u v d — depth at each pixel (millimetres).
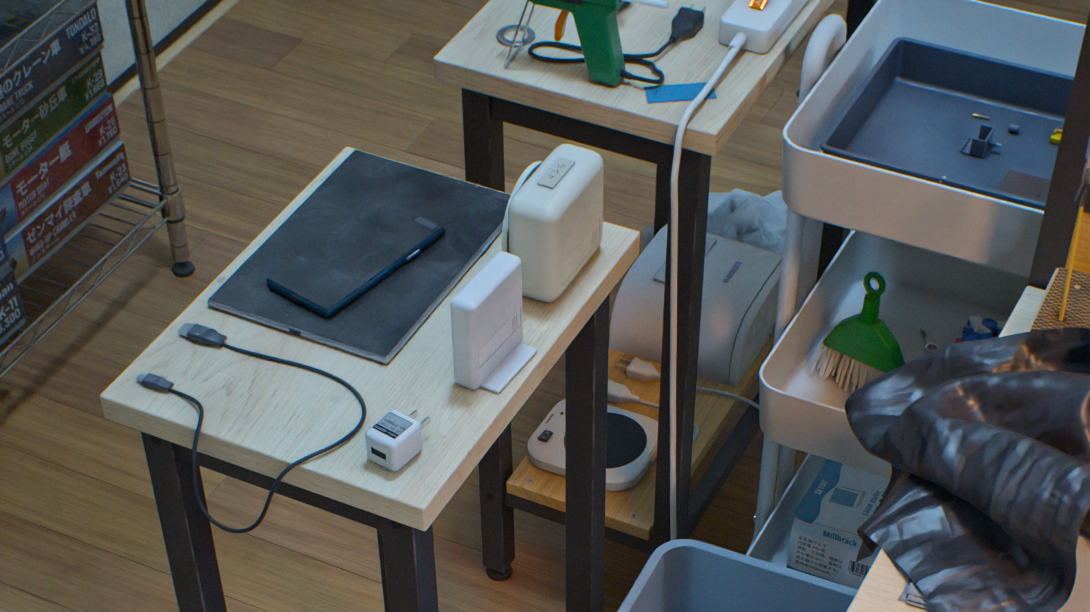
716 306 2364
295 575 2416
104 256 2622
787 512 2286
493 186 1981
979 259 1746
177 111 3098
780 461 2261
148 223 2902
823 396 2056
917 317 2142
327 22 3271
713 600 1979
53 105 2530
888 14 1940
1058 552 1357
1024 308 1618
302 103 3112
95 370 2679
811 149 1855
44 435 2591
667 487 2156
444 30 3253
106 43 3068
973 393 1477
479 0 3315
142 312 2763
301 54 3207
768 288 2378
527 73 1860
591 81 1850
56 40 2482
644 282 2395
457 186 1726
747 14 1878
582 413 1813
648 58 1876
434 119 3080
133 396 1553
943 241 1750
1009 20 1906
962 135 1878
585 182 1592
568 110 1848
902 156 1856
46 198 2574
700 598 1985
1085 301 1552
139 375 1564
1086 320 1536
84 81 2574
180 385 1562
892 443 1483
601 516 1928
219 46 3224
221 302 1619
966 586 1389
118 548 2449
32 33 2470
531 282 1610
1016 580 1396
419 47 3219
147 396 1553
